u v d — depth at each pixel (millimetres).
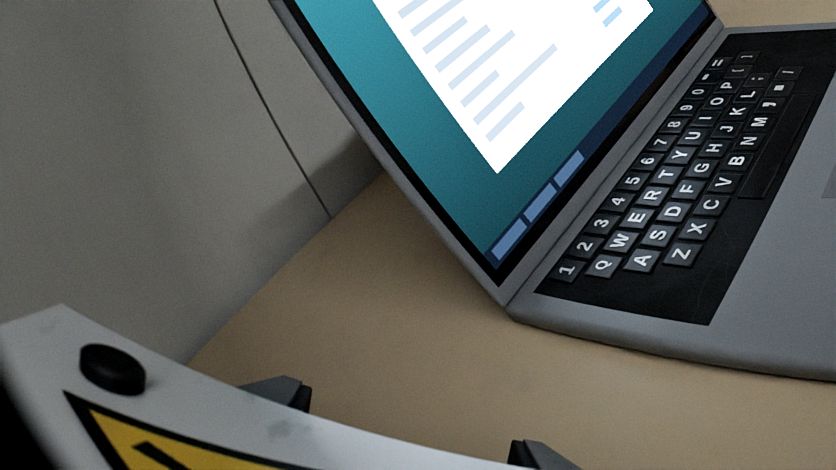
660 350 321
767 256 356
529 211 403
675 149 469
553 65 457
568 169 437
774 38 578
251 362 370
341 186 549
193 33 433
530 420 304
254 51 483
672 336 321
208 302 413
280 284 449
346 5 352
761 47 570
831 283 326
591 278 374
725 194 414
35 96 307
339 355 369
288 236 493
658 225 401
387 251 465
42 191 302
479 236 370
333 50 338
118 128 368
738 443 269
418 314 395
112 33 369
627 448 279
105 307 330
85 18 349
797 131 451
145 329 357
